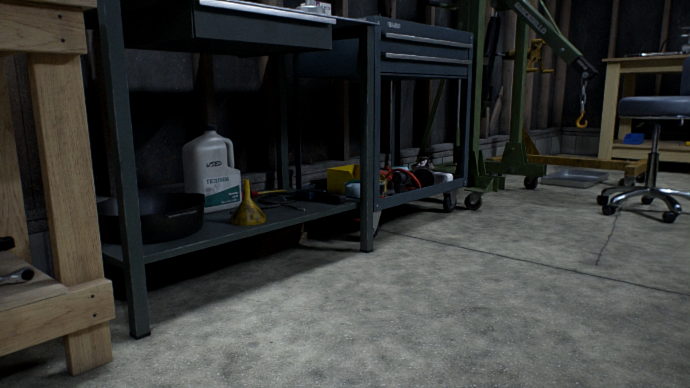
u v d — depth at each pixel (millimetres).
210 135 1780
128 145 1202
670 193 2533
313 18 1564
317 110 2566
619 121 4793
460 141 3059
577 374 1110
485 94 2922
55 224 1050
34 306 1005
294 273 1750
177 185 1962
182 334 1311
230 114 2174
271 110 2244
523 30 3000
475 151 2717
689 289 1583
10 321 977
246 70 2209
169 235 1434
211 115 2001
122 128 1186
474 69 2625
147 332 1301
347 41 2016
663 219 2384
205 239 1459
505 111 4106
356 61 2001
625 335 1287
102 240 1442
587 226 2333
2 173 1396
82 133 1067
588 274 1718
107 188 1752
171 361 1178
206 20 1315
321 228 2337
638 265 1804
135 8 1446
